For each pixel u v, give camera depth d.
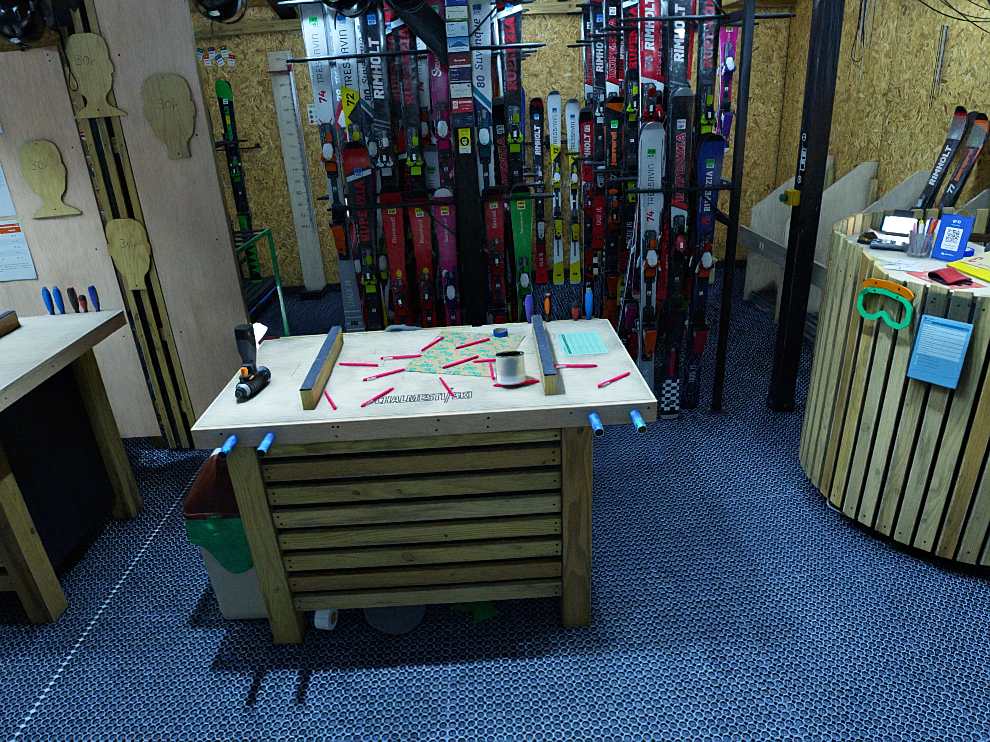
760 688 1.857
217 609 2.286
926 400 2.109
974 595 2.122
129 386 3.210
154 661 2.062
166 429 3.315
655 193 2.996
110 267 2.963
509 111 3.007
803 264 3.094
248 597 2.184
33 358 2.102
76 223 2.875
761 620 2.100
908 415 2.148
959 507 2.115
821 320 2.586
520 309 3.199
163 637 2.170
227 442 1.728
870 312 2.203
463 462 1.870
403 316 3.168
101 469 2.677
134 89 2.659
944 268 2.059
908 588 2.183
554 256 5.766
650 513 2.678
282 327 5.177
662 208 3.438
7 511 2.046
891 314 2.121
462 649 2.070
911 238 2.420
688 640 2.049
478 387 1.914
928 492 2.167
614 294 4.028
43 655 2.101
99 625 2.225
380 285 3.344
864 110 4.315
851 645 1.973
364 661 2.038
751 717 1.772
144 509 2.888
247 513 1.902
